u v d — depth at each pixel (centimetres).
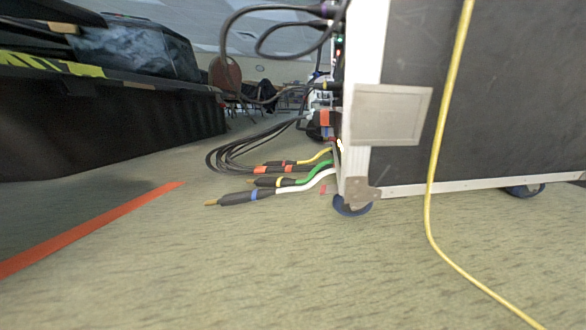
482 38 15.6
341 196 28.7
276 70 533.3
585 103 22.4
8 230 25.3
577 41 17.9
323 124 42.8
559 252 24.8
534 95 19.9
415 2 13.2
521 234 28.2
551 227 30.1
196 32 337.8
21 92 35.4
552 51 17.8
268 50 436.1
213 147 75.4
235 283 19.0
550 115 21.9
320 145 86.2
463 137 20.4
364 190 20.1
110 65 65.4
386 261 22.3
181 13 266.5
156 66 69.7
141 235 25.2
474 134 20.5
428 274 20.8
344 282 19.5
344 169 19.2
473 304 17.7
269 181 40.2
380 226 28.9
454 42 15.2
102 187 38.4
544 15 15.9
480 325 16.0
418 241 25.9
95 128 47.6
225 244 24.1
